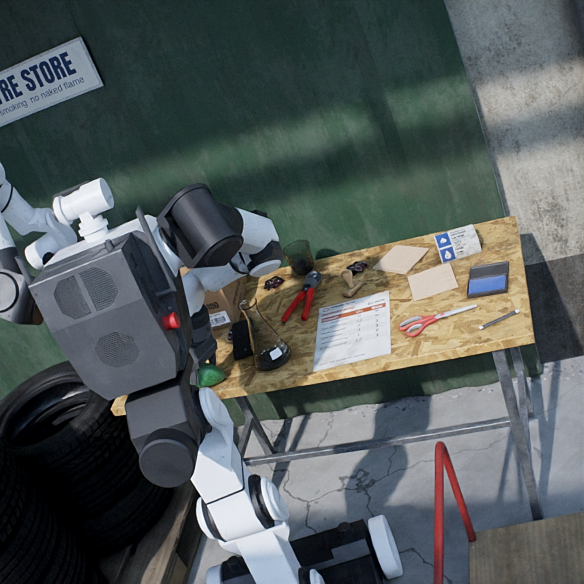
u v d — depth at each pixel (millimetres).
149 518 2627
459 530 2363
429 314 2049
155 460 1495
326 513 2636
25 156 2635
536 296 2706
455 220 2504
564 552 1923
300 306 2317
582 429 2515
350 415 3032
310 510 2675
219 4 2214
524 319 1883
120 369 1490
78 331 1432
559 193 2470
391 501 2576
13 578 1972
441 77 2238
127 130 2513
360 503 2620
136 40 2331
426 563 2302
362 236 2591
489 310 1967
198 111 2425
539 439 2557
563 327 2760
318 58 2264
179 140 2508
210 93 2392
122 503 2576
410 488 2595
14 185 2697
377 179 2469
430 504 2501
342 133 2390
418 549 2360
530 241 2588
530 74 2264
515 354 2514
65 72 2414
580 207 2483
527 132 2373
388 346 1994
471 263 2179
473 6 2178
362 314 2161
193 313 1952
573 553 1908
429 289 2142
